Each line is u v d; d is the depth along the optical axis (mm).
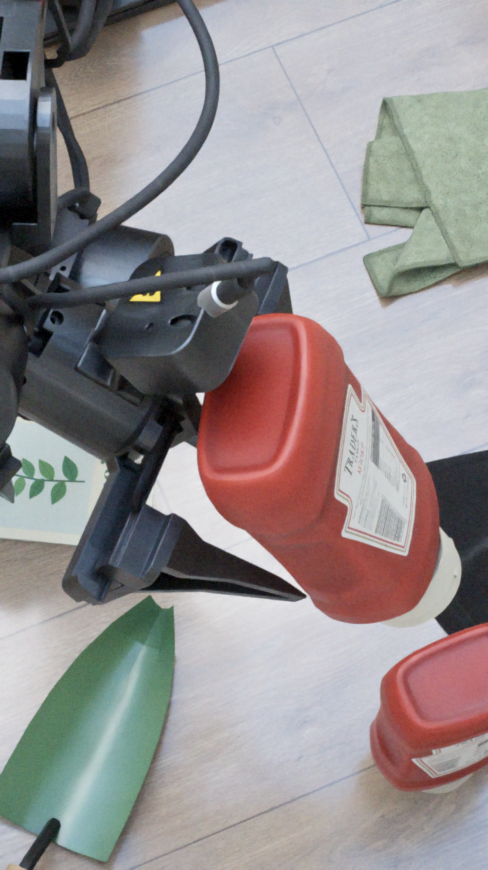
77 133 1371
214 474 807
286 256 1342
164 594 1259
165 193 1356
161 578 886
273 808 1213
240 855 1203
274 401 813
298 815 1212
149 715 1220
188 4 911
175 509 1278
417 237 1331
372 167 1351
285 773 1221
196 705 1235
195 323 779
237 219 1350
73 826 1202
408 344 1321
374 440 864
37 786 1208
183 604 1257
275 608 1257
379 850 1206
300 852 1204
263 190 1358
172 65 1391
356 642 1250
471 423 1302
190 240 1344
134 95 1382
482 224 1337
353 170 1365
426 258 1322
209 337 784
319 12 1408
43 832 1190
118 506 863
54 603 1256
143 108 1379
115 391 844
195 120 1376
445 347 1320
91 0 905
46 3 888
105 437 856
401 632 1253
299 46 1398
